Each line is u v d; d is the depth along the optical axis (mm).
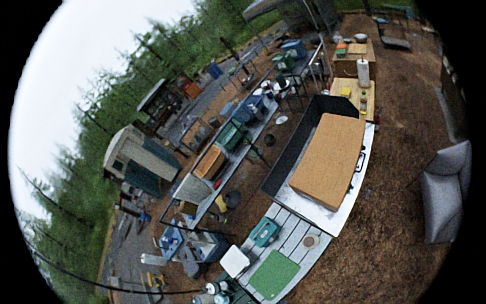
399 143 908
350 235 912
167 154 3844
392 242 543
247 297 597
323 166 648
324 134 736
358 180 582
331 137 698
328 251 962
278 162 773
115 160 2940
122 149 2508
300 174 710
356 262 705
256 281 580
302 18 4072
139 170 3787
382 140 1104
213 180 1394
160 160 3235
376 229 751
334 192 543
